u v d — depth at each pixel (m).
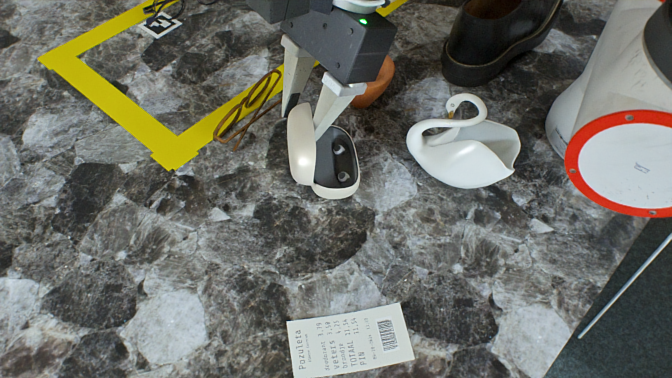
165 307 0.545
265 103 0.720
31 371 0.508
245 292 0.554
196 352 0.517
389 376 0.502
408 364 0.508
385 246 0.586
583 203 0.617
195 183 0.640
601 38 0.584
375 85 0.655
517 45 0.733
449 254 0.579
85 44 0.799
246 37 0.805
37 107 0.720
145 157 0.666
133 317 0.539
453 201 0.620
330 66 0.540
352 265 0.572
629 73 0.432
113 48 0.793
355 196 0.626
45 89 0.741
